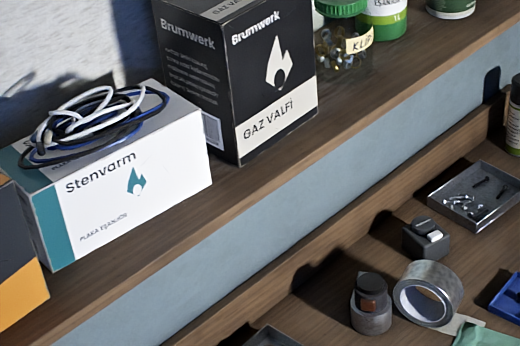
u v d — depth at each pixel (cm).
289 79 112.3
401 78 125.2
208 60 104.6
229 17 100.6
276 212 149.4
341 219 161.0
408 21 138.0
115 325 131.5
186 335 141.6
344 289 158.1
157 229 103.6
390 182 168.3
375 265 162.3
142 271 98.7
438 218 171.1
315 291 158.3
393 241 167.0
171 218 105.0
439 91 172.3
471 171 179.8
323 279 160.5
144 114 100.4
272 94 110.9
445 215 171.2
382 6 129.6
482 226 167.1
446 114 177.8
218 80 105.2
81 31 106.9
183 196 107.1
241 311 149.7
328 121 118.3
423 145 175.9
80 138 99.9
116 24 110.2
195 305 143.4
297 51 111.4
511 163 182.7
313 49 113.7
